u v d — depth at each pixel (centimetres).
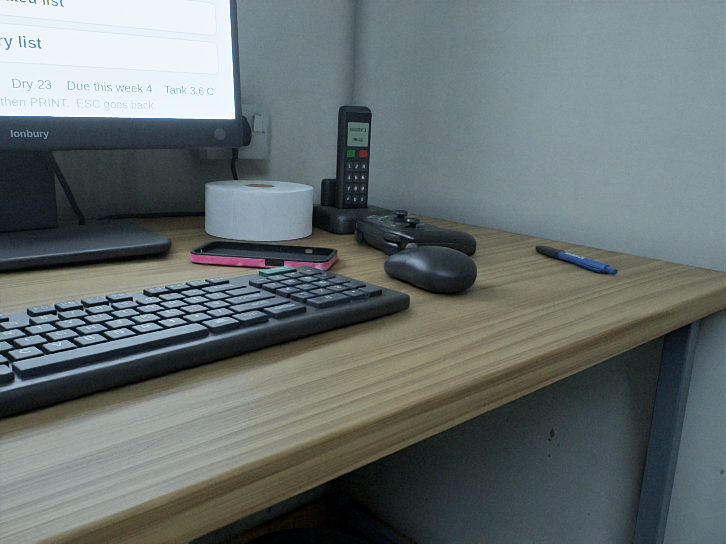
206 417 35.6
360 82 124.9
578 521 101.4
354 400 38.6
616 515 96.5
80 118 71.6
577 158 94.4
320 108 122.2
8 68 66.7
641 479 93.0
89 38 71.0
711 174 81.6
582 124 93.2
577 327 54.8
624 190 89.9
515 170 102.2
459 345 49.0
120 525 26.9
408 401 38.8
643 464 92.5
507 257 82.1
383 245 80.0
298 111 118.9
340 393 39.5
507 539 112.0
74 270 65.6
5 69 66.5
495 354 47.4
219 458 31.5
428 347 48.2
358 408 37.6
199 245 80.5
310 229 90.5
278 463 32.2
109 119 73.5
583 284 69.9
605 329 54.6
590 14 90.4
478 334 51.7
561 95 95.0
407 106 117.0
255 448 32.6
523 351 48.4
